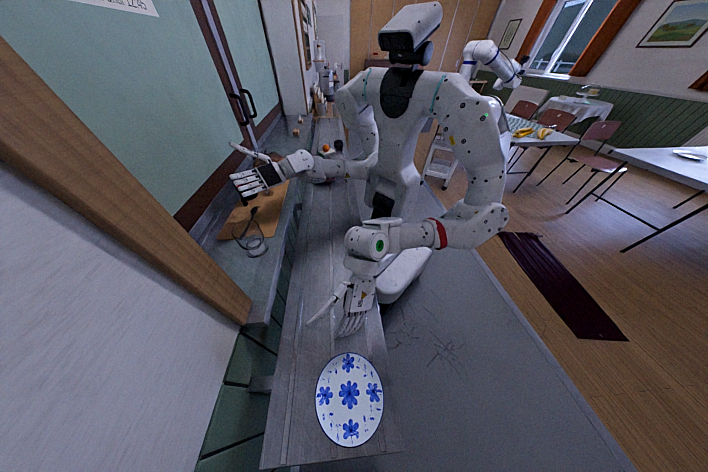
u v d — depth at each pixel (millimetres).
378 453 373
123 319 211
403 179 696
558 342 1204
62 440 161
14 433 138
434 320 1298
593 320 1300
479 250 1753
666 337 1229
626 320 1305
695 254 1732
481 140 420
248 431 451
